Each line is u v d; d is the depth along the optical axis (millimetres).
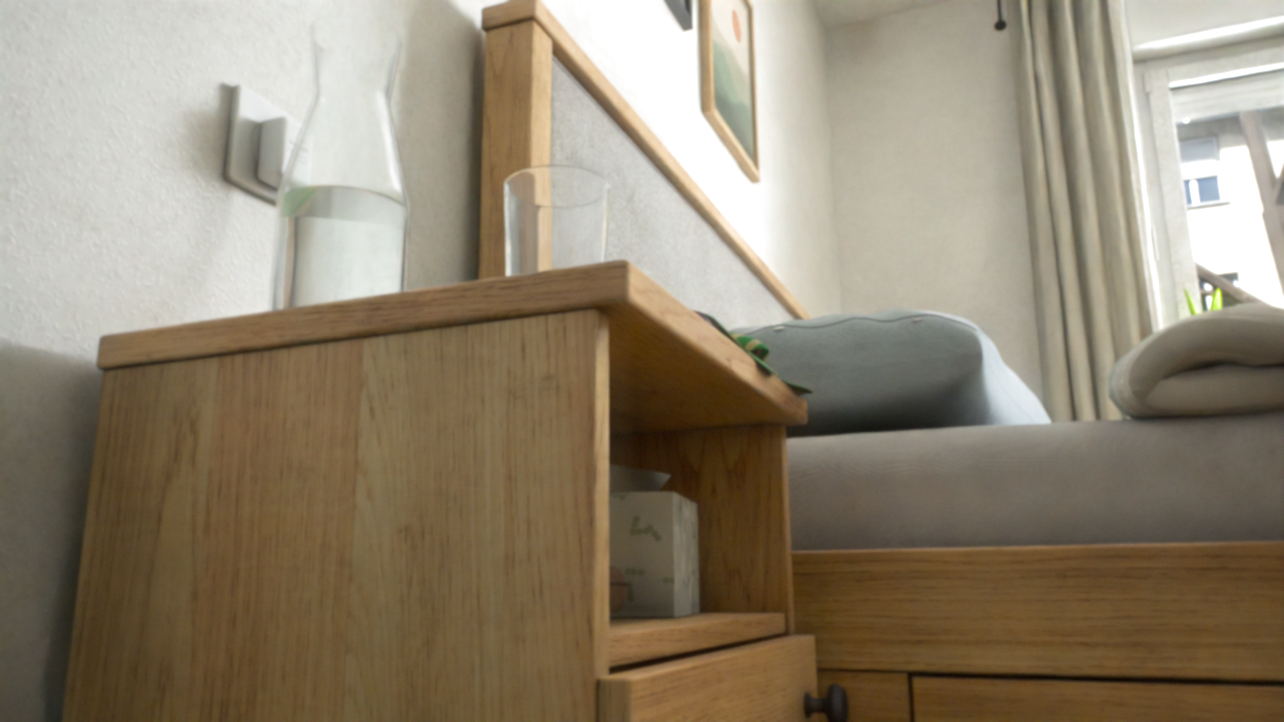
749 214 2349
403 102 1006
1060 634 779
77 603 586
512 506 484
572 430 479
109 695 561
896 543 886
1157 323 2896
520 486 484
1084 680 777
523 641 466
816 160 3298
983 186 3397
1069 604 781
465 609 482
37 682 585
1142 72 3388
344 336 545
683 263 1549
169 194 712
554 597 465
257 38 813
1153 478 816
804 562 869
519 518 481
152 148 701
